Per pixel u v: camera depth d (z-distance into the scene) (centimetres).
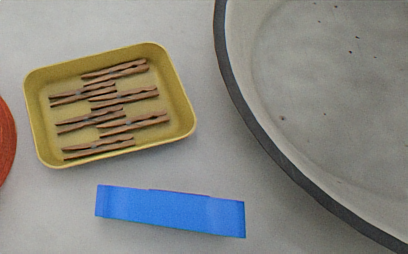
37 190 38.5
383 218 27.0
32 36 46.6
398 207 31.3
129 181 37.9
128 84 42.3
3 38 46.9
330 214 34.8
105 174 38.5
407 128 37.1
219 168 37.6
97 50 44.8
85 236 36.0
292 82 40.3
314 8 43.9
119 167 38.6
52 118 41.5
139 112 40.8
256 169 37.2
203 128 39.5
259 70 41.2
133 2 47.2
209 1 46.1
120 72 41.9
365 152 36.5
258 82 40.4
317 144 37.3
